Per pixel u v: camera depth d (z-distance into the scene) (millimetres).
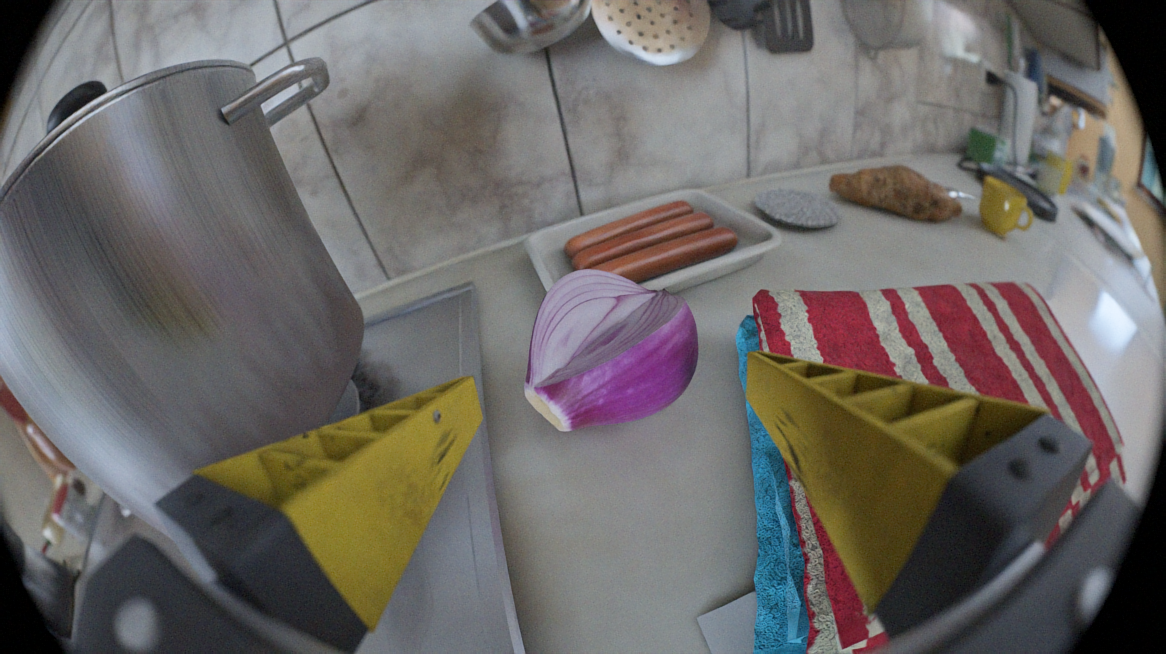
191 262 68
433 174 272
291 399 107
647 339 115
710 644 77
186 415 67
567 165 297
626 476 137
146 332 54
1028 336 81
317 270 134
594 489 135
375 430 77
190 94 55
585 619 95
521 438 162
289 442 57
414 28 195
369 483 52
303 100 130
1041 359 69
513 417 173
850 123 322
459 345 216
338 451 63
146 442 54
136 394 51
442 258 320
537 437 161
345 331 146
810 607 62
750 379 95
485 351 216
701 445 140
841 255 218
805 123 314
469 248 322
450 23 200
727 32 242
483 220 309
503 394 186
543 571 111
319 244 146
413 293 296
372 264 303
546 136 277
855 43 253
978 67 267
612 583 104
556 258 280
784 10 217
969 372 90
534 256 253
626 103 273
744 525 109
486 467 145
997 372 81
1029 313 87
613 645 85
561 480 141
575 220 288
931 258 190
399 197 275
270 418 97
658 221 270
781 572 84
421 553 118
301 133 214
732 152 323
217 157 74
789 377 70
